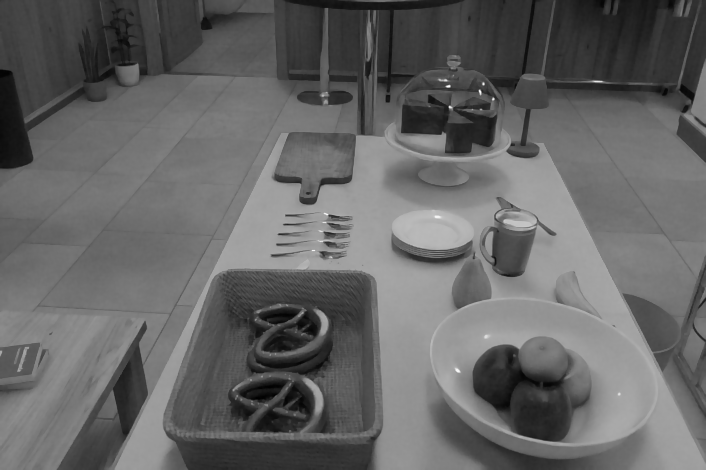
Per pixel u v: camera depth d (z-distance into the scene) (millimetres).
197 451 752
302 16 4751
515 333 965
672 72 4728
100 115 4210
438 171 1554
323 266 1218
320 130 4004
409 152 1439
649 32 4606
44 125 4034
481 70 4835
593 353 920
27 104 3940
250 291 1046
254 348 935
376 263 1230
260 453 752
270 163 1650
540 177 1590
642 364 848
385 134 1530
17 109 3364
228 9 6779
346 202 1458
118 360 1416
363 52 2159
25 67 3900
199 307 1099
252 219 1381
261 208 1427
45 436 1224
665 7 4288
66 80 4389
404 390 927
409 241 1243
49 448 1198
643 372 841
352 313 1058
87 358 1421
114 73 5070
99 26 4830
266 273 1034
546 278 1190
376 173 1601
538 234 1336
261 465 766
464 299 1068
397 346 1013
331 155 1654
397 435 852
